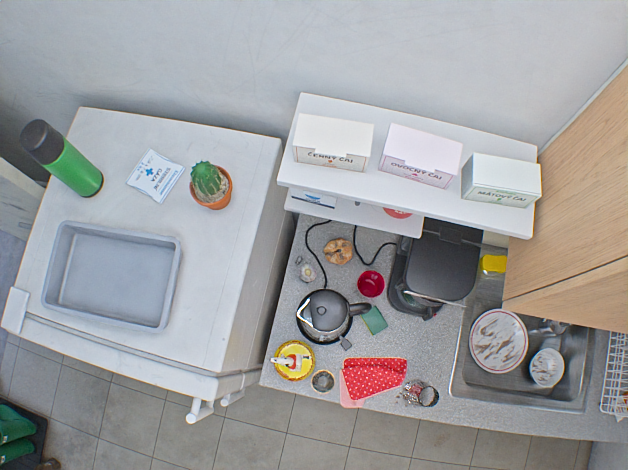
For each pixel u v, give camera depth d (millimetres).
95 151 1034
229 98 982
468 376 1554
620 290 584
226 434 2202
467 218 818
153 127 1046
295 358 1315
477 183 759
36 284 950
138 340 915
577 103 689
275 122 1047
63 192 1008
